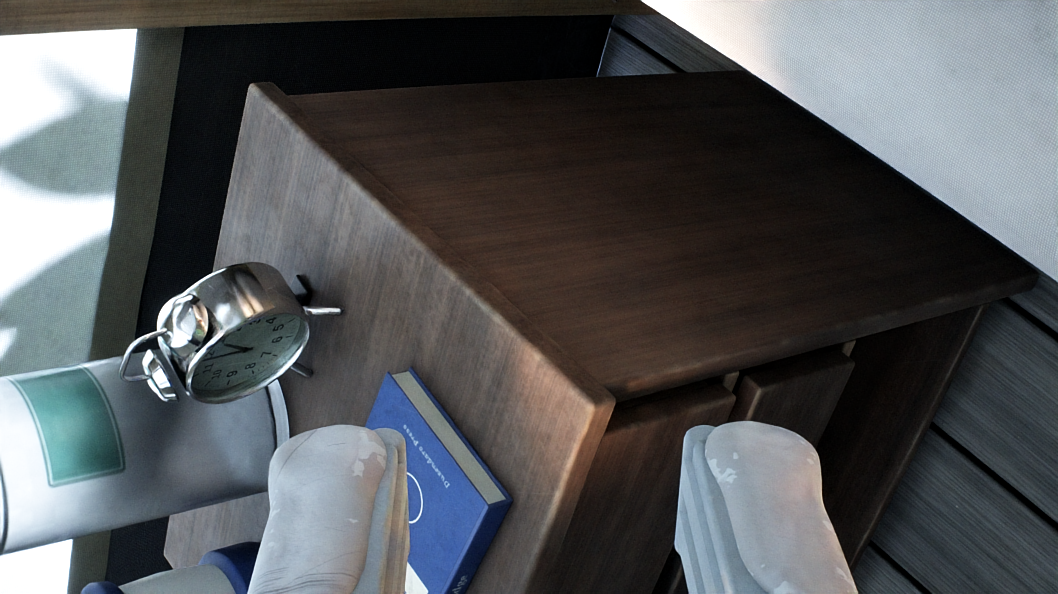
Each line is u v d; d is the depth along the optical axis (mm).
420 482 915
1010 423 1233
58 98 1132
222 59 1220
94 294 1272
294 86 1286
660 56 1510
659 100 1274
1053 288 1183
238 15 1131
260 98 1039
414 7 1242
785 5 670
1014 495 1242
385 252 944
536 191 1050
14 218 1166
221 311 935
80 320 1281
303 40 1264
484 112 1146
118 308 1297
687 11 727
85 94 1146
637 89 1282
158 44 1166
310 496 134
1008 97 586
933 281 1111
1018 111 583
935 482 1303
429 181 1018
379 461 139
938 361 1185
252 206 1067
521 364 854
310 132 1005
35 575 1411
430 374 925
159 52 1170
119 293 1286
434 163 1044
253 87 1046
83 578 1454
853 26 642
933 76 613
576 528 893
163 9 1083
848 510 1279
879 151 661
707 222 1086
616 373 869
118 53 1148
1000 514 1252
